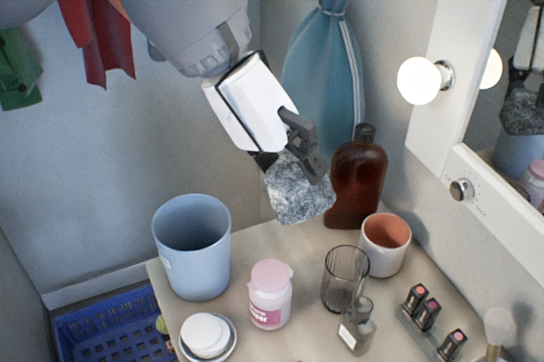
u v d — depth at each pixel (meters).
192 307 0.725
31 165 1.186
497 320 0.536
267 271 0.651
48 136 1.156
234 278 0.768
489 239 0.664
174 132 1.328
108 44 1.066
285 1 1.048
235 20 0.480
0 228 1.251
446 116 0.625
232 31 0.480
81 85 1.111
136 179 1.375
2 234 1.254
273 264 0.660
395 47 0.740
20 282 1.294
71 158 1.229
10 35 0.816
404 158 0.808
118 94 1.173
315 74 0.832
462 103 0.590
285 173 0.581
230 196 1.599
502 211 0.576
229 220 0.675
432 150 0.675
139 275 1.637
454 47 0.572
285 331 0.701
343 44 0.780
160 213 0.690
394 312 0.728
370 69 0.824
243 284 0.760
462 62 0.567
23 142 1.133
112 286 1.612
